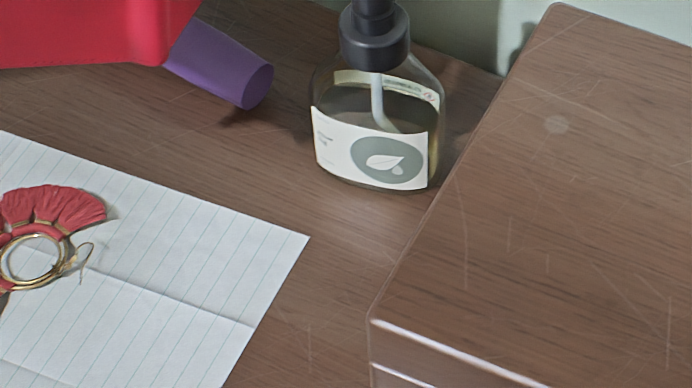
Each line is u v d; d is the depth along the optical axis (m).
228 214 0.484
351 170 0.486
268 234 0.480
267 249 0.476
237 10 0.552
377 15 0.428
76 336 0.447
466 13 0.564
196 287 0.463
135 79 0.523
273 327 0.456
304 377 0.444
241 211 0.486
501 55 0.574
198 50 0.501
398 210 0.492
